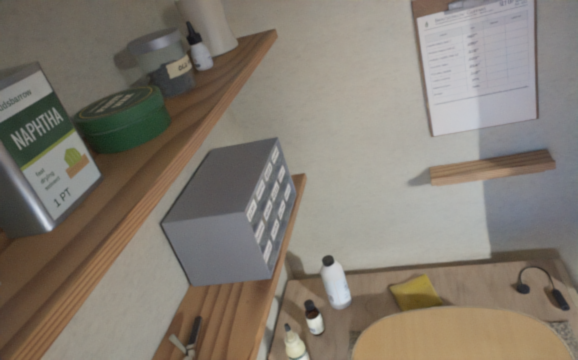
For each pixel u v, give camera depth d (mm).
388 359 934
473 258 1325
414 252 1349
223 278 856
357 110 1154
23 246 434
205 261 841
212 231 802
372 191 1267
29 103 440
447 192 1231
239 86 733
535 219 1229
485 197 1220
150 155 545
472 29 1009
